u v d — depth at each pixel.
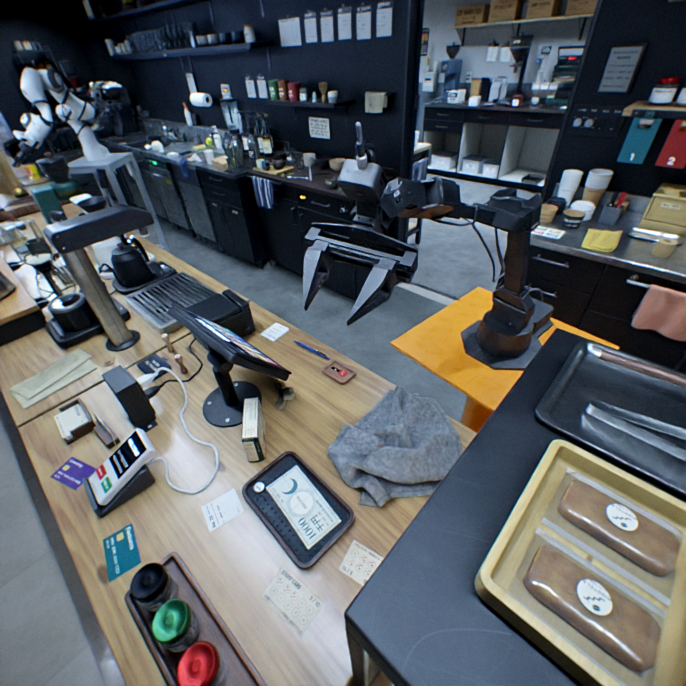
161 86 3.953
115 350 1.119
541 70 4.034
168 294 1.306
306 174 2.666
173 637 0.507
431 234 3.694
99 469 0.745
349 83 2.372
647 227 1.520
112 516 0.719
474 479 0.374
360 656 0.340
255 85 2.968
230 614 0.582
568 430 0.398
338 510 0.695
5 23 4.262
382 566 0.318
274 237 3.069
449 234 3.666
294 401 0.920
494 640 0.275
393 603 0.297
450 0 4.496
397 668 0.266
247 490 0.737
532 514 0.338
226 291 1.135
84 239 0.943
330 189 2.362
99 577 0.636
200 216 3.521
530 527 0.330
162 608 0.534
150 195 4.148
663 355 1.429
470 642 0.275
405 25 1.968
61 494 0.763
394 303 2.787
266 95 2.935
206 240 3.940
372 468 0.715
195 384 0.990
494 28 4.333
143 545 0.673
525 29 4.143
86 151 2.844
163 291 1.326
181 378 1.011
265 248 3.259
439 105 4.615
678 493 0.350
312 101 2.439
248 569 0.631
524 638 0.275
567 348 0.515
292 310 2.803
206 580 0.622
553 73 3.871
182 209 3.765
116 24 3.961
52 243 0.907
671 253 1.363
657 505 0.326
